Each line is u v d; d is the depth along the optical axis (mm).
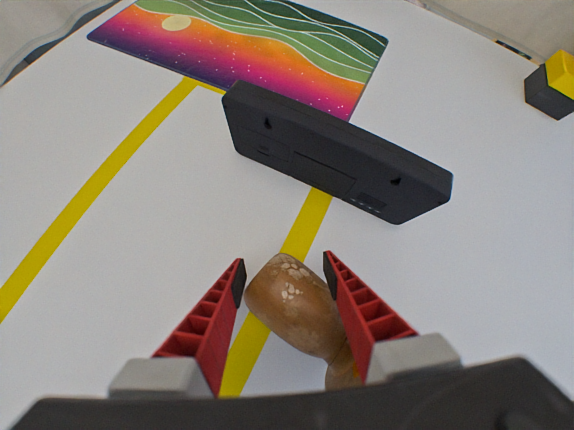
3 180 170
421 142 221
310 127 125
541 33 284
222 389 137
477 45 303
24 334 135
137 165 185
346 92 232
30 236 157
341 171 150
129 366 55
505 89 272
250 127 149
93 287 150
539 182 221
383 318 73
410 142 219
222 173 189
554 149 243
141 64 227
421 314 164
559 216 209
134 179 181
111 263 157
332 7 295
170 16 258
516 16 283
